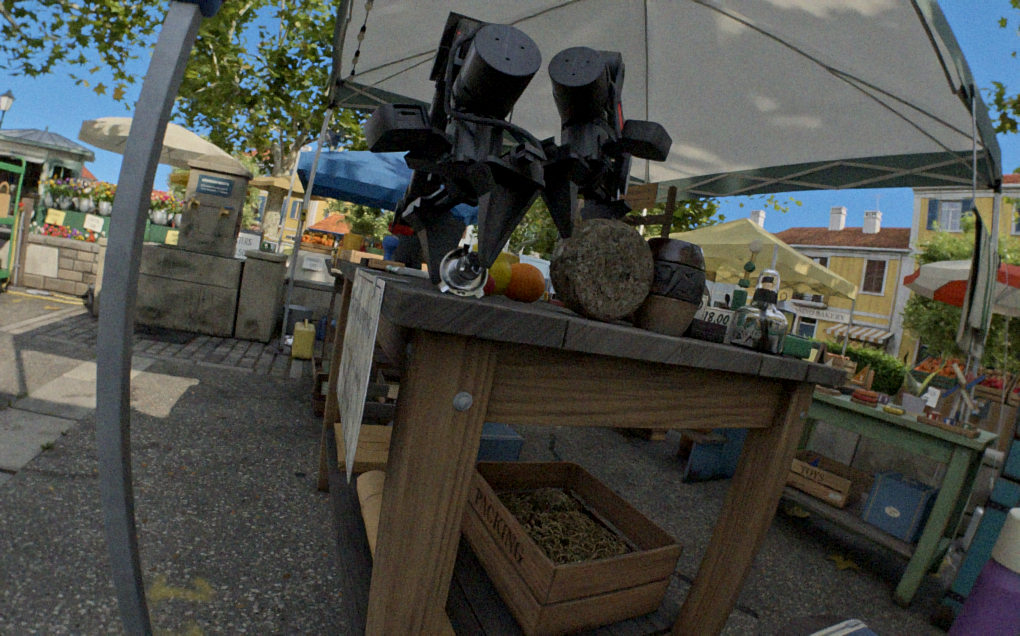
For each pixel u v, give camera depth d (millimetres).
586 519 920
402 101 3147
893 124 1830
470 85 356
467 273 361
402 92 3096
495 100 364
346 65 2716
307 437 1778
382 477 956
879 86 1699
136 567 322
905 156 1956
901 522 1203
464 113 388
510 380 421
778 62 2016
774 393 610
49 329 2060
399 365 539
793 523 1720
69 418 1252
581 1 2300
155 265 2786
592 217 524
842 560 1377
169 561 824
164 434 1413
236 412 1822
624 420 488
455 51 372
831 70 1778
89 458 1077
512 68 332
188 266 2894
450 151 373
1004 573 244
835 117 2075
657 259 475
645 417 501
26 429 1055
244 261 3159
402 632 392
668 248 471
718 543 664
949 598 879
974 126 1064
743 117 2562
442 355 364
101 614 589
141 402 1601
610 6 2317
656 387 500
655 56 2611
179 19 267
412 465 369
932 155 1798
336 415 1369
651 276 455
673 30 2319
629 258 442
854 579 1235
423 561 388
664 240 478
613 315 446
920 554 1040
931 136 1584
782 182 2766
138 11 3664
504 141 3502
